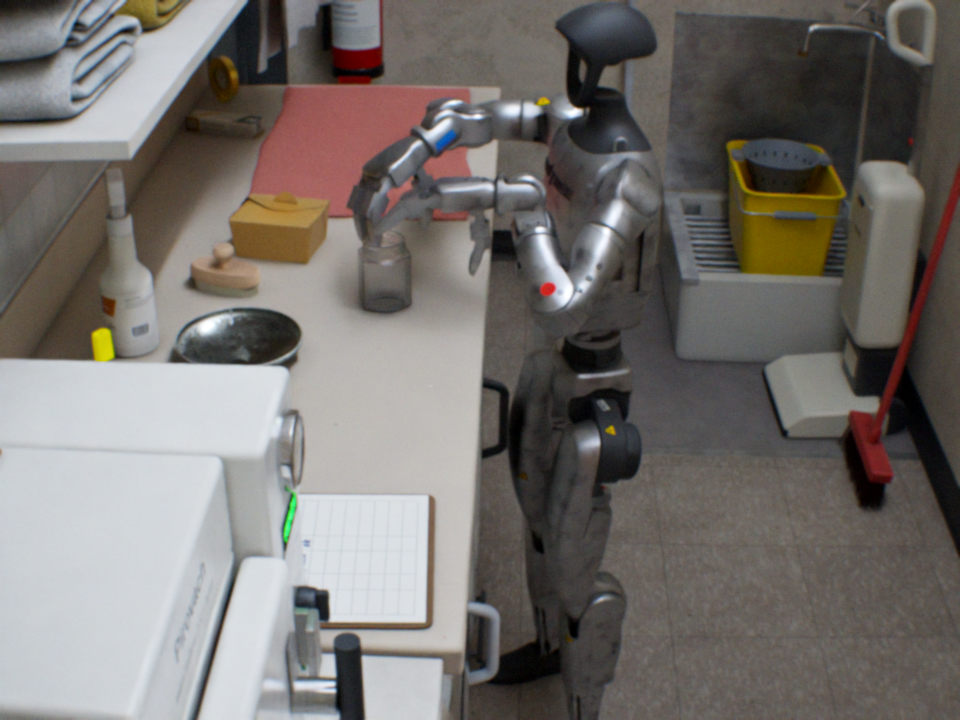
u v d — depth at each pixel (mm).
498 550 2894
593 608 2158
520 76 3820
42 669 792
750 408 3398
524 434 2236
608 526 2075
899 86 3448
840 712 2455
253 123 2478
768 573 2825
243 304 1913
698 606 2733
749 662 2584
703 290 3486
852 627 2668
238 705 899
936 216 3143
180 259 2041
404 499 1503
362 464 1572
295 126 2533
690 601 2747
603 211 1762
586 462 1995
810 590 2774
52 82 1095
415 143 1853
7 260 1701
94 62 1158
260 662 941
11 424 1031
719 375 3538
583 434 2005
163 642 827
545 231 1793
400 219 1799
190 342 1785
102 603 849
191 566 902
